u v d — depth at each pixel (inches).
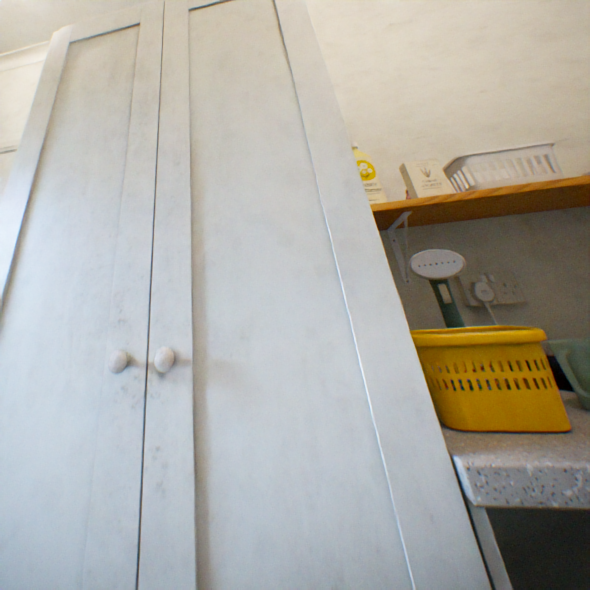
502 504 13.34
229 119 27.86
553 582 26.00
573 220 37.14
